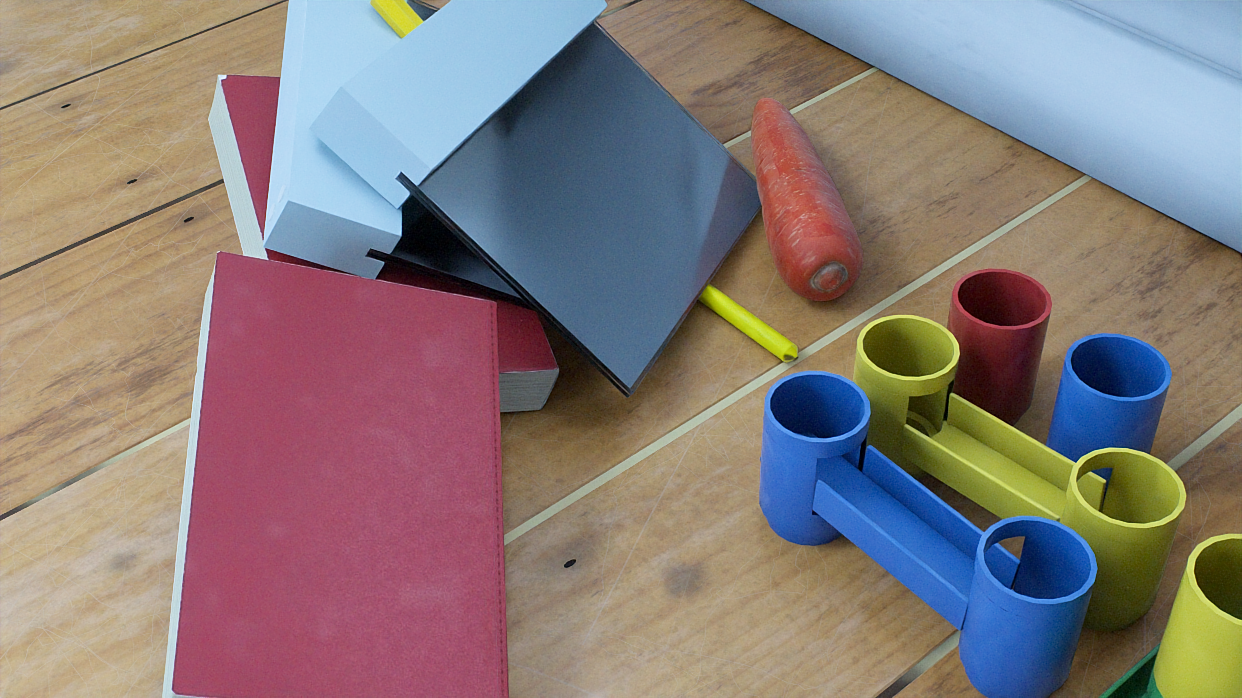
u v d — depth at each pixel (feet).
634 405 2.185
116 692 1.829
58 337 2.322
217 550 1.684
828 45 2.923
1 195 2.604
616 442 2.129
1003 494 1.885
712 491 2.057
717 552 1.976
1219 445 2.102
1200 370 2.217
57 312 2.367
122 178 2.635
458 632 1.734
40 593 1.946
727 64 2.879
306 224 2.026
